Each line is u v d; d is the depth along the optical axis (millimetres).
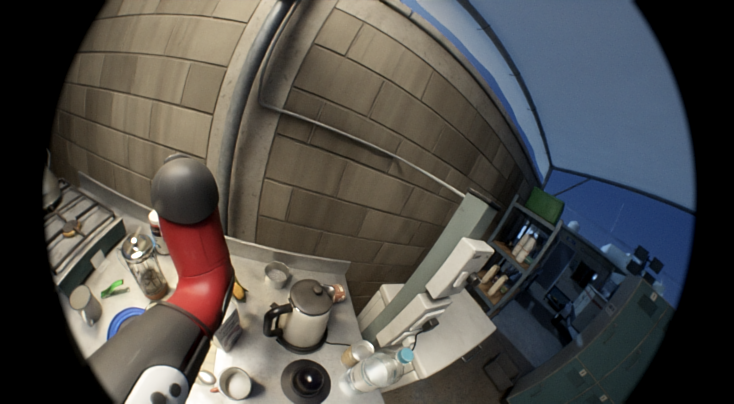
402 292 466
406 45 571
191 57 307
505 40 520
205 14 238
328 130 658
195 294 108
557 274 3783
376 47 549
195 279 117
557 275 3769
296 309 327
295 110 581
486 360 1192
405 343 394
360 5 436
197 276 120
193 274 117
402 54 589
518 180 1320
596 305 1088
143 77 211
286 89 531
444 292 339
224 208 531
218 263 148
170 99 338
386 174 841
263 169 636
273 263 580
